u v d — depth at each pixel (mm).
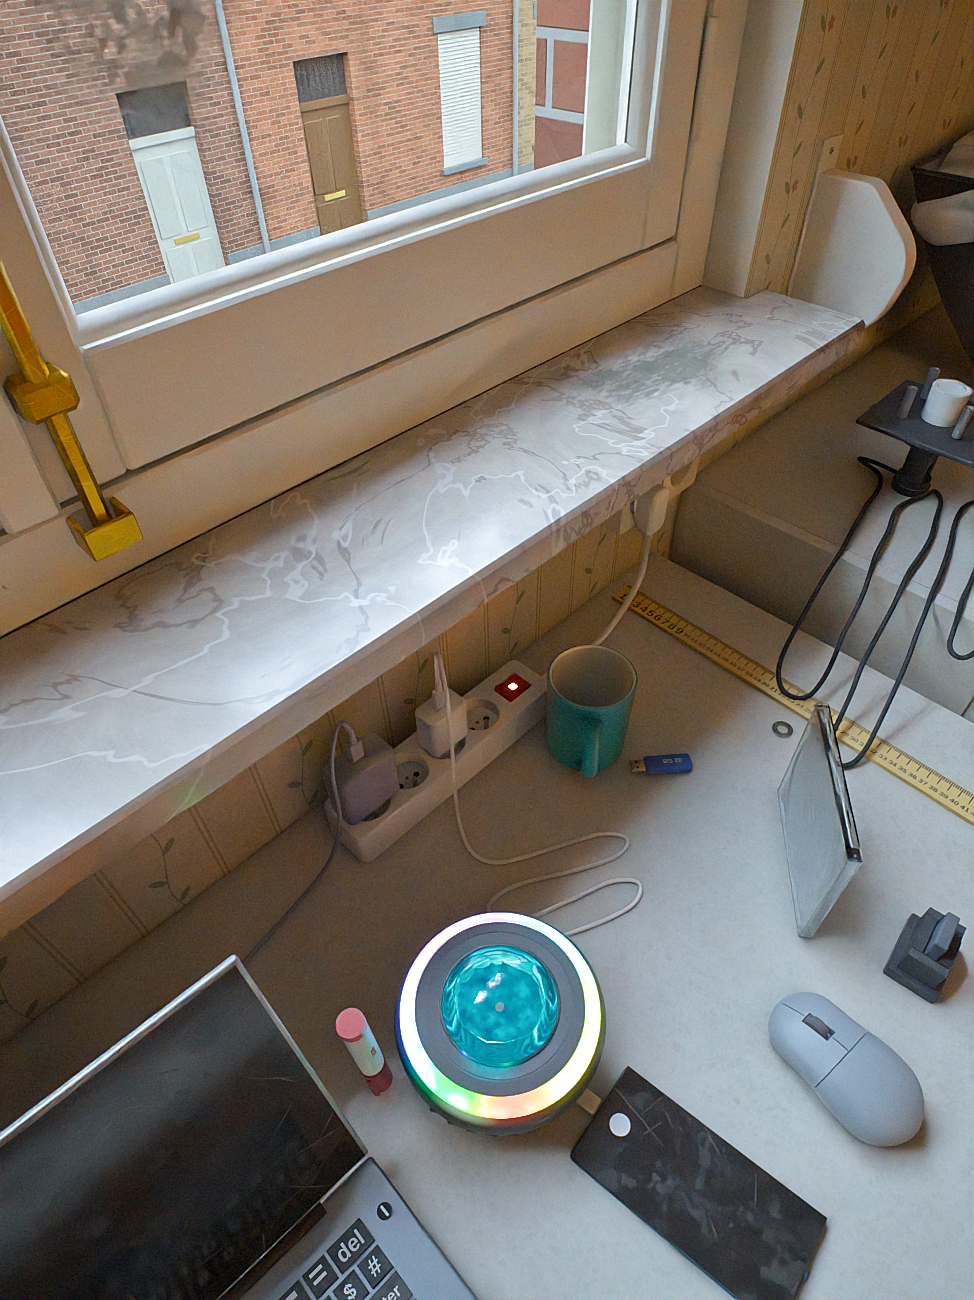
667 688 797
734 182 744
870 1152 506
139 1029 360
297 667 441
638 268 730
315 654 448
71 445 416
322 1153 464
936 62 846
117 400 443
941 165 922
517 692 743
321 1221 474
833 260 815
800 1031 536
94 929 577
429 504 550
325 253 502
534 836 680
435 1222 485
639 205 687
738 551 909
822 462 943
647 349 718
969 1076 537
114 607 480
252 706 422
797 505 881
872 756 727
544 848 672
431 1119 527
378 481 572
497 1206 491
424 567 501
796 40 643
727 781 716
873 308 812
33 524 434
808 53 665
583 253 666
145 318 439
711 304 789
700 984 588
